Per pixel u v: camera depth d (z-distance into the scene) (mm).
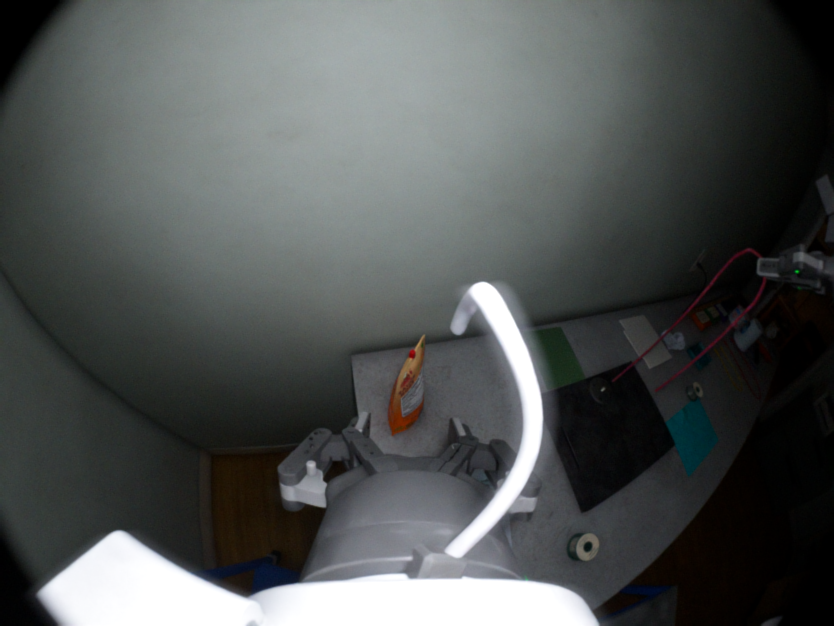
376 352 573
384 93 232
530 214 404
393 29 178
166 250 280
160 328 375
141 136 163
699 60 172
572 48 203
